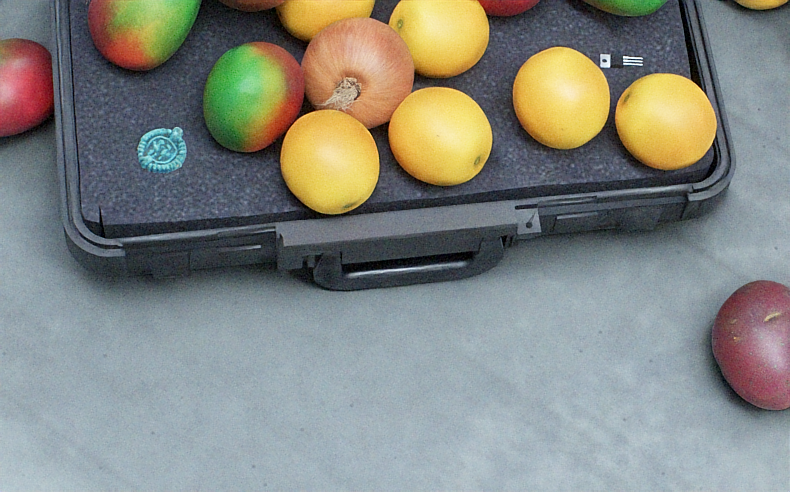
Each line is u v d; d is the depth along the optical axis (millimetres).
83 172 1324
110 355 1354
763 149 1501
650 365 1416
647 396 1406
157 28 1314
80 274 1374
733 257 1460
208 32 1382
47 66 1376
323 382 1372
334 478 1345
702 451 1396
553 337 1412
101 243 1299
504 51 1412
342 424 1362
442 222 1344
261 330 1379
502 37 1416
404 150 1319
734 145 1498
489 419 1380
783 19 1550
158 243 1310
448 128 1310
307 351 1379
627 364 1413
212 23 1385
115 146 1335
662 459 1389
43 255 1375
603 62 1421
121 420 1337
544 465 1373
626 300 1433
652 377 1412
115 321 1365
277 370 1370
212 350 1368
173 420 1343
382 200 1351
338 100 1312
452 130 1311
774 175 1493
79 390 1340
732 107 1511
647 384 1410
